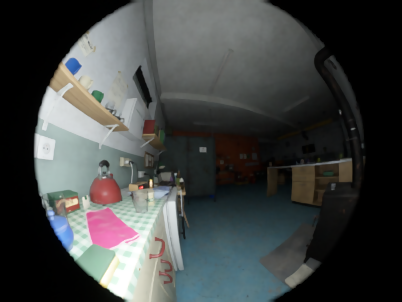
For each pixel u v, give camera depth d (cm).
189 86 196.5
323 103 123.2
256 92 198.9
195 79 174.8
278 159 669.5
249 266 39.8
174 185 129.4
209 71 152.0
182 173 245.1
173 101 222.7
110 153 55.0
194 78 171.7
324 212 21.2
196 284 27.7
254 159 553.8
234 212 171.3
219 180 457.3
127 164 76.7
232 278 30.7
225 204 222.3
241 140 570.5
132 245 12.1
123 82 54.3
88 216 13.4
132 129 71.8
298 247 32.5
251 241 76.8
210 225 131.8
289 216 98.1
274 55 81.0
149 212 32.2
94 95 23.5
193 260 58.1
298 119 281.7
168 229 49.5
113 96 47.7
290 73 103.0
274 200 185.3
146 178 139.9
